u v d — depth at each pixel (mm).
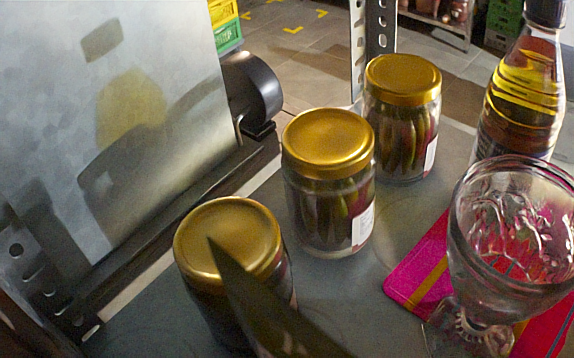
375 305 354
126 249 438
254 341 172
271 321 145
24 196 327
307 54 3580
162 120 418
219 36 3383
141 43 361
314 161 315
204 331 351
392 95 364
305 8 4198
